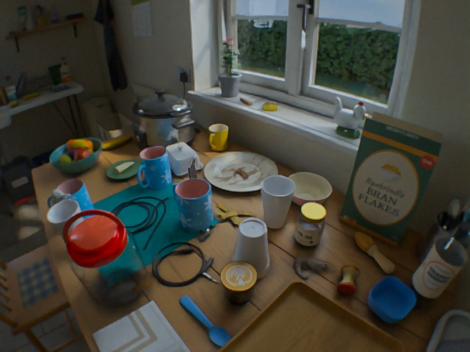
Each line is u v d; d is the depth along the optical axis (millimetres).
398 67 737
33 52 1887
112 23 1836
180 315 498
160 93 1069
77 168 920
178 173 946
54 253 619
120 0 1594
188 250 643
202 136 1245
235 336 435
